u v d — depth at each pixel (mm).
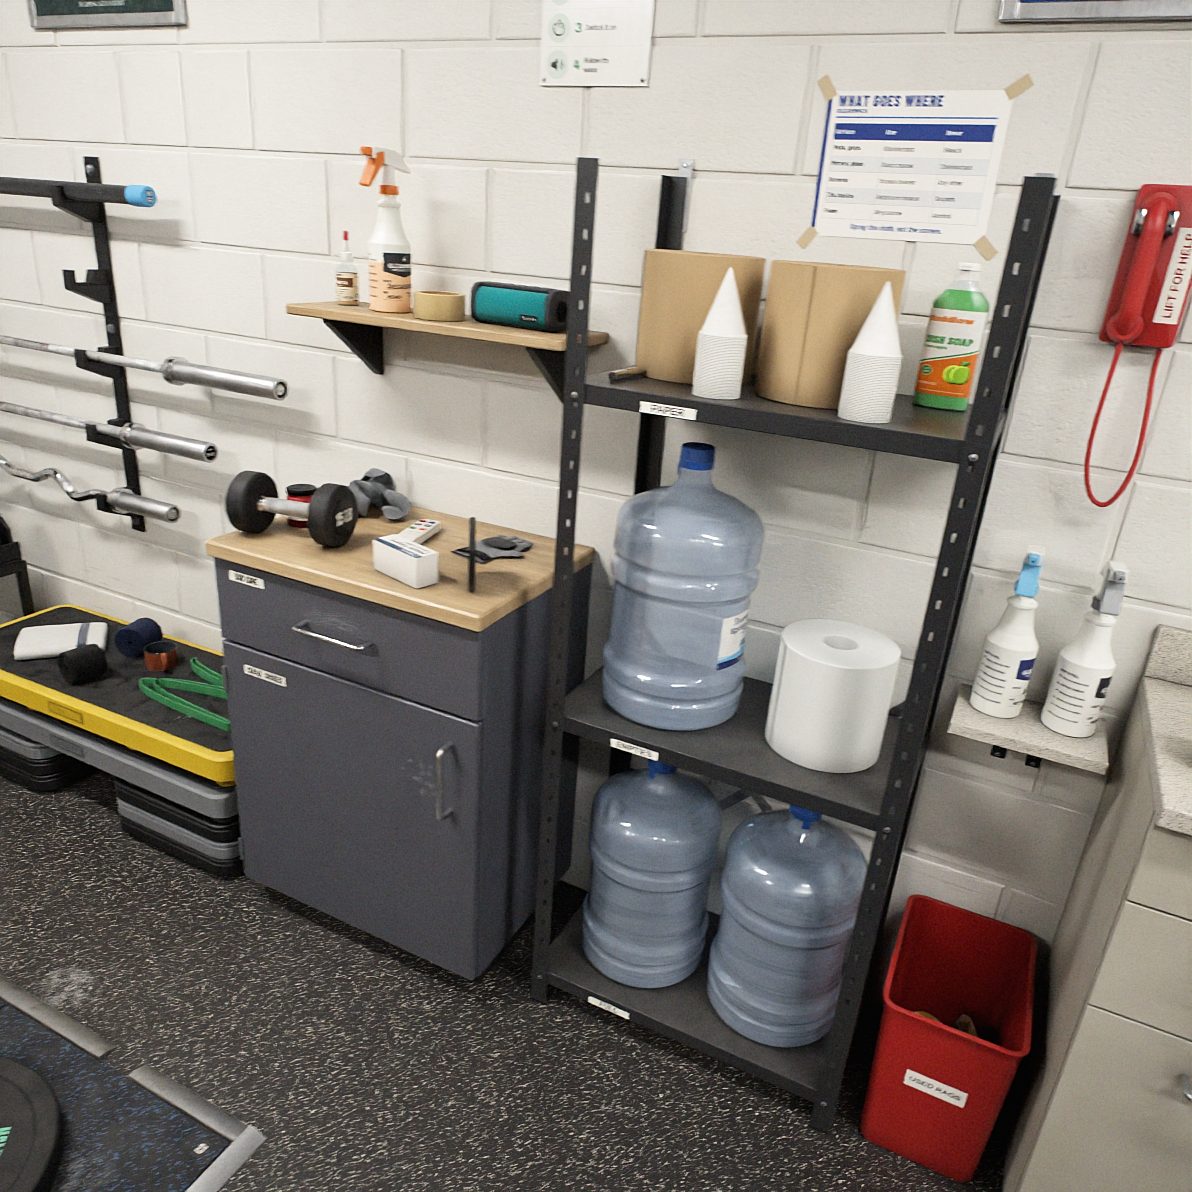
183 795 2156
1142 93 1294
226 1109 1656
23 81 2247
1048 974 1703
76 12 2092
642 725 1649
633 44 1576
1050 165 1369
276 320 2128
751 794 1952
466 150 1782
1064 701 1501
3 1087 1601
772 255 1587
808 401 1363
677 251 1495
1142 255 1293
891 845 1445
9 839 2294
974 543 1582
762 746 1610
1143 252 1291
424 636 1641
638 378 1516
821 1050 1758
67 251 2365
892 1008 1547
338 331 1878
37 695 2308
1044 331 1444
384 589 1637
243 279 2134
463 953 1869
